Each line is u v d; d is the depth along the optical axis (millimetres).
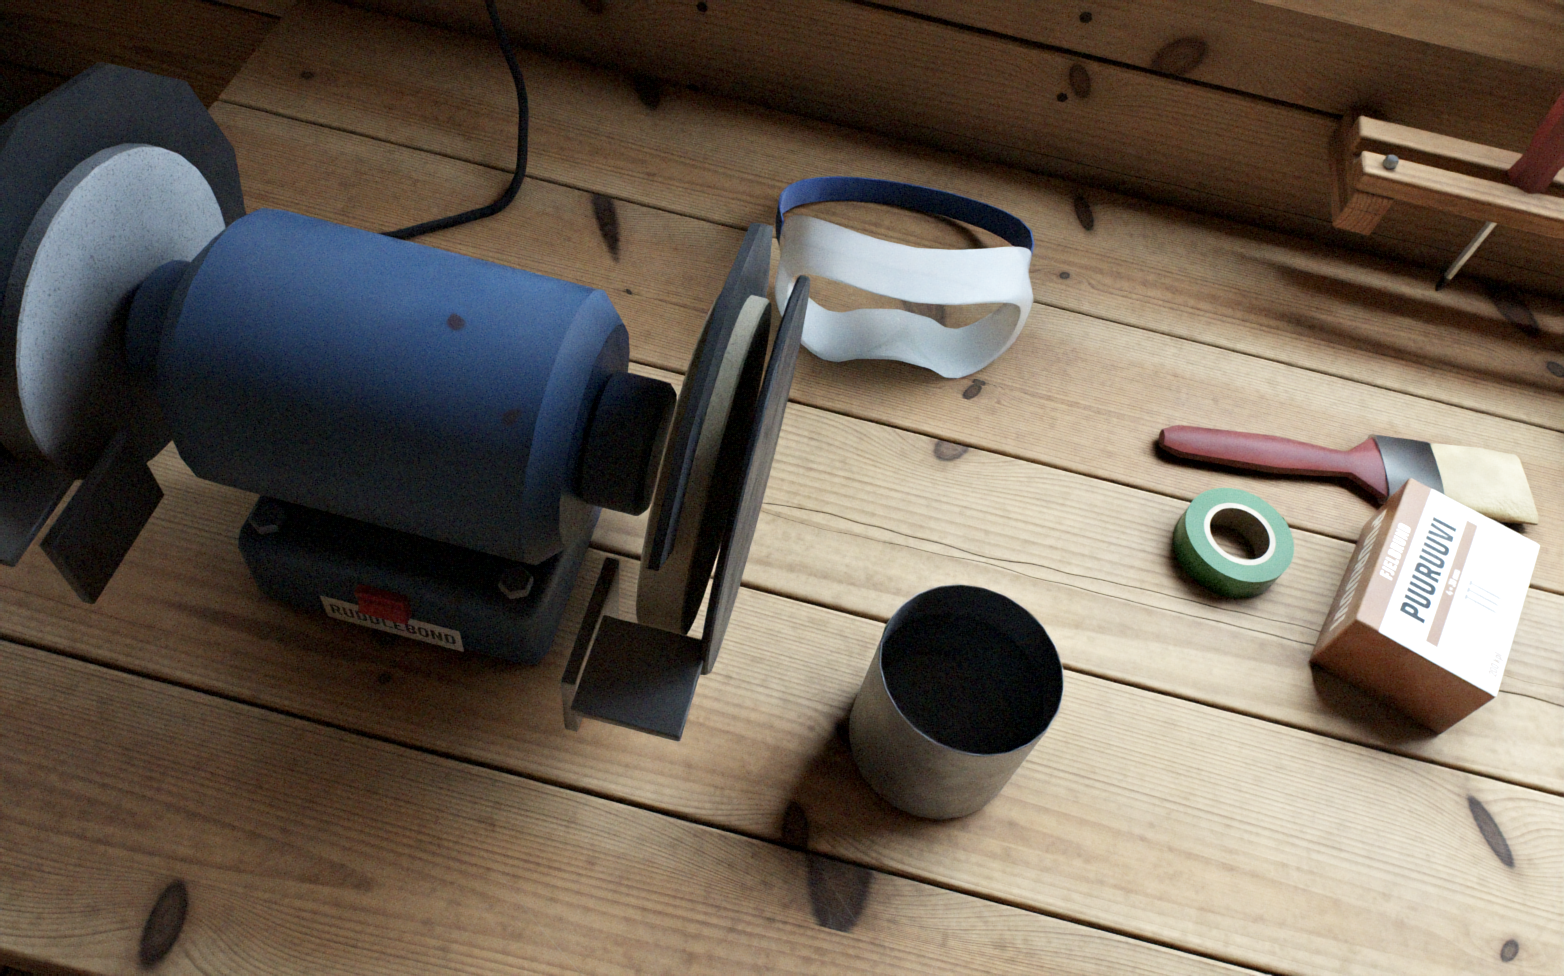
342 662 587
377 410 464
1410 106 756
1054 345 760
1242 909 569
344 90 818
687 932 534
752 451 431
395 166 782
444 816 551
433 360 463
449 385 462
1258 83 767
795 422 702
